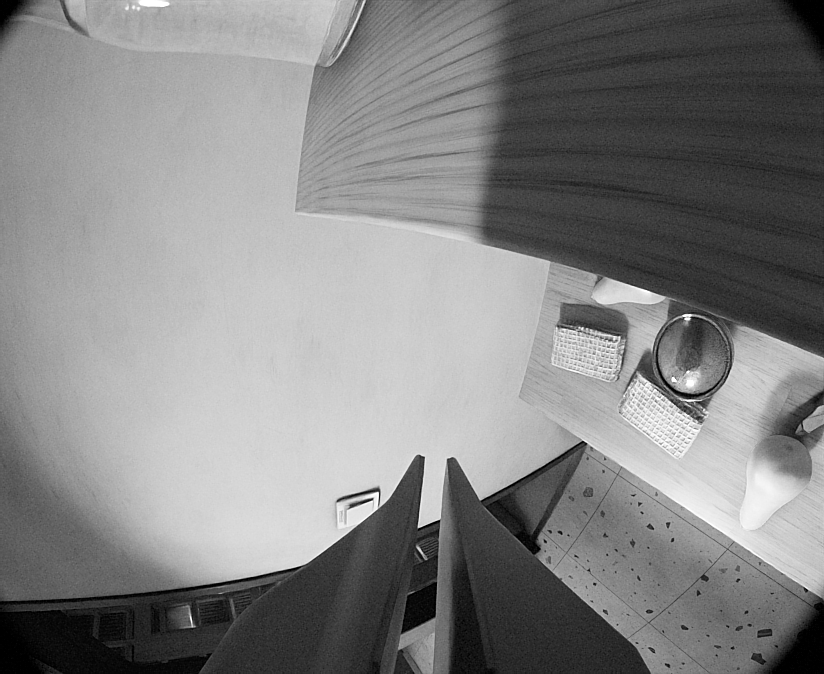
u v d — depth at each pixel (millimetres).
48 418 226
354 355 431
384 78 101
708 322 214
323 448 455
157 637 661
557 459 948
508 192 60
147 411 302
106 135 193
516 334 594
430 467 601
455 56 67
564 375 441
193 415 337
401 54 89
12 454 199
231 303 326
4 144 130
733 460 219
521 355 625
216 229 292
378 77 105
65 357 229
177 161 245
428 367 505
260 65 247
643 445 325
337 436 461
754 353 207
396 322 447
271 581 490
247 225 308
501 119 58
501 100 57
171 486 342
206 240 290
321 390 422
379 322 434
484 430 650
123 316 261
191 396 330
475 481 716
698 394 225
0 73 101
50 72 132
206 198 275
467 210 71
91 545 282
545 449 870
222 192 282
